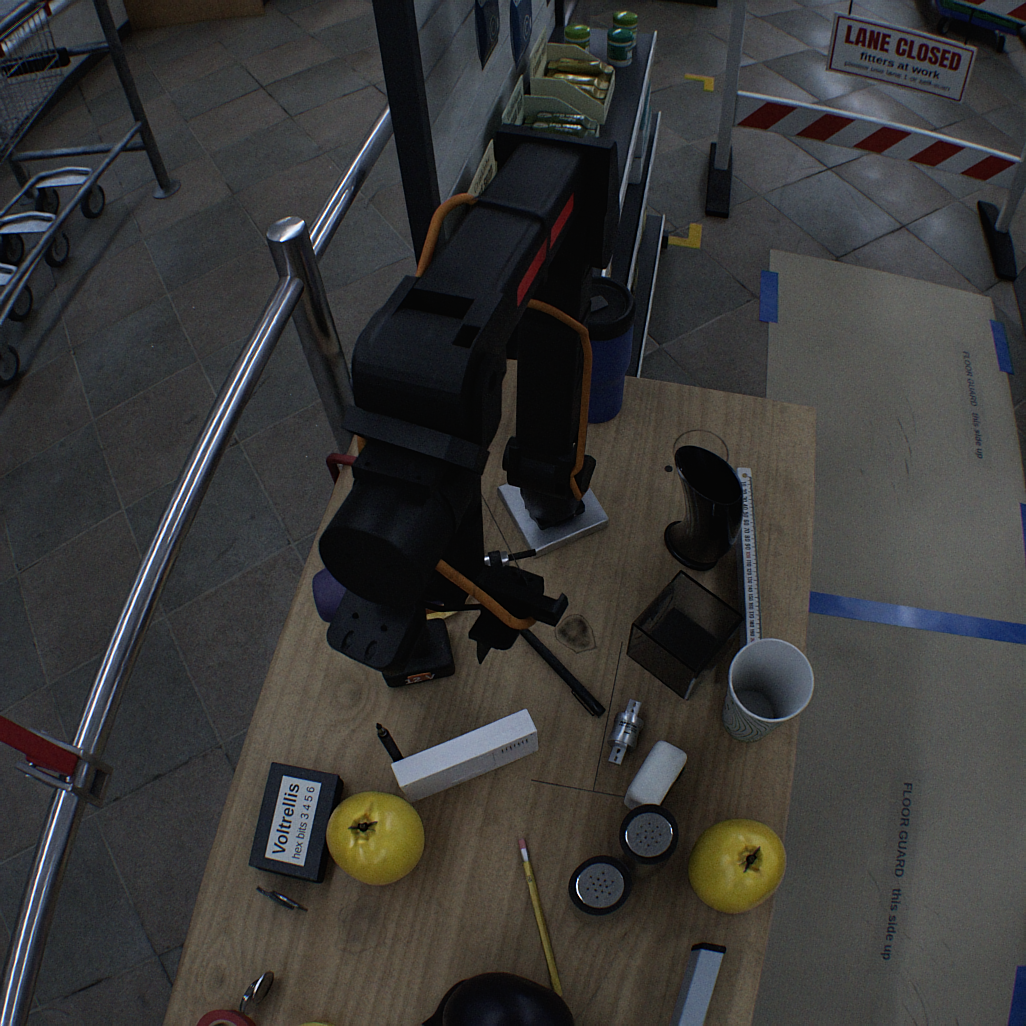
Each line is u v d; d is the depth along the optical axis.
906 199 2.385
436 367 0.424
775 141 2.549
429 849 0.765
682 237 2.289
